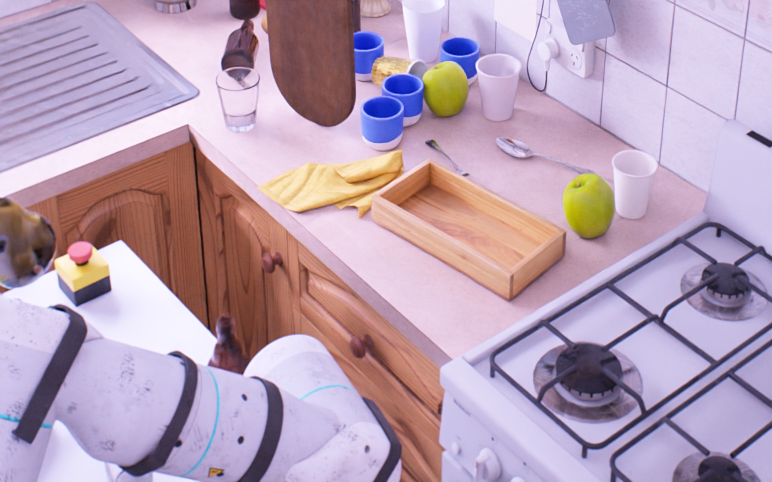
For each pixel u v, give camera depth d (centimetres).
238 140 242.6
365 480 138.0
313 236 218.0
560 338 188.0
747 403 182.7
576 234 219.1
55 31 279.6
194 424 124.4
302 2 238.4
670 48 227.9
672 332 191.9
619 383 179.8
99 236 245.0
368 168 229.6
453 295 204.9
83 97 255.6
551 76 256.0
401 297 204.3
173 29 280.1
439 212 222.1
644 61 233.8
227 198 249.5
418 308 202.1
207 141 242.5
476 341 195.7
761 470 172.1
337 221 221.3
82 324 119.6
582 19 235.3
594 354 186.9
